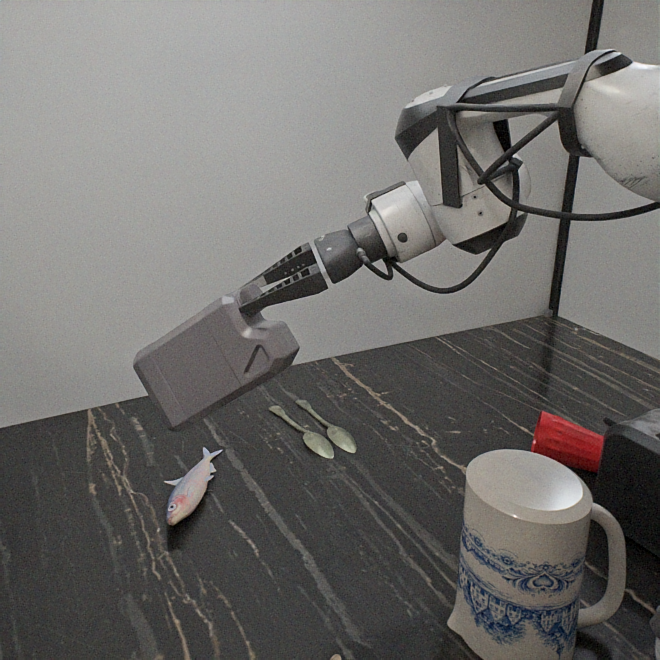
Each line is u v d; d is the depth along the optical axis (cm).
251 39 144.0
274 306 162.8
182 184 144.7
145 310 147.8
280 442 136.8
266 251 158.1
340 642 93.0
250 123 148.5
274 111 150.4
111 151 136.3
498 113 67.3
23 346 137.8
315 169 158.8
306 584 102.1
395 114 165.3
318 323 170.0
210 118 144.0
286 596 99.9
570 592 87.7
